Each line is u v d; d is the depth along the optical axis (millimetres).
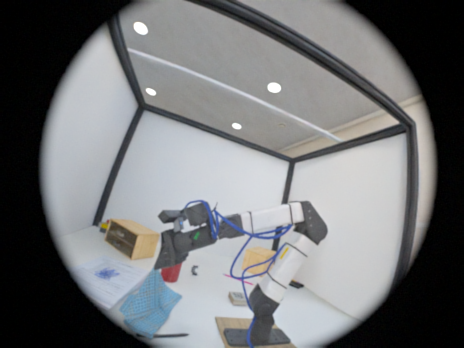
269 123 3889
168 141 1276
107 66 676
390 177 735
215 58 2451
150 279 452
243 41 2062
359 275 717
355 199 885
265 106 921
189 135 1331
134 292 516
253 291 483
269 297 436
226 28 1931
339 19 1459
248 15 441
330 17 1476
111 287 460
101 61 619
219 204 1329
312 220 480
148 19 1956
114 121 935
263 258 1034
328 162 1168
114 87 805
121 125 1043
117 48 667
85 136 706
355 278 729
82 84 563
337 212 970
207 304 582
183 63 2695
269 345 409
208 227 459
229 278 878
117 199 1116
